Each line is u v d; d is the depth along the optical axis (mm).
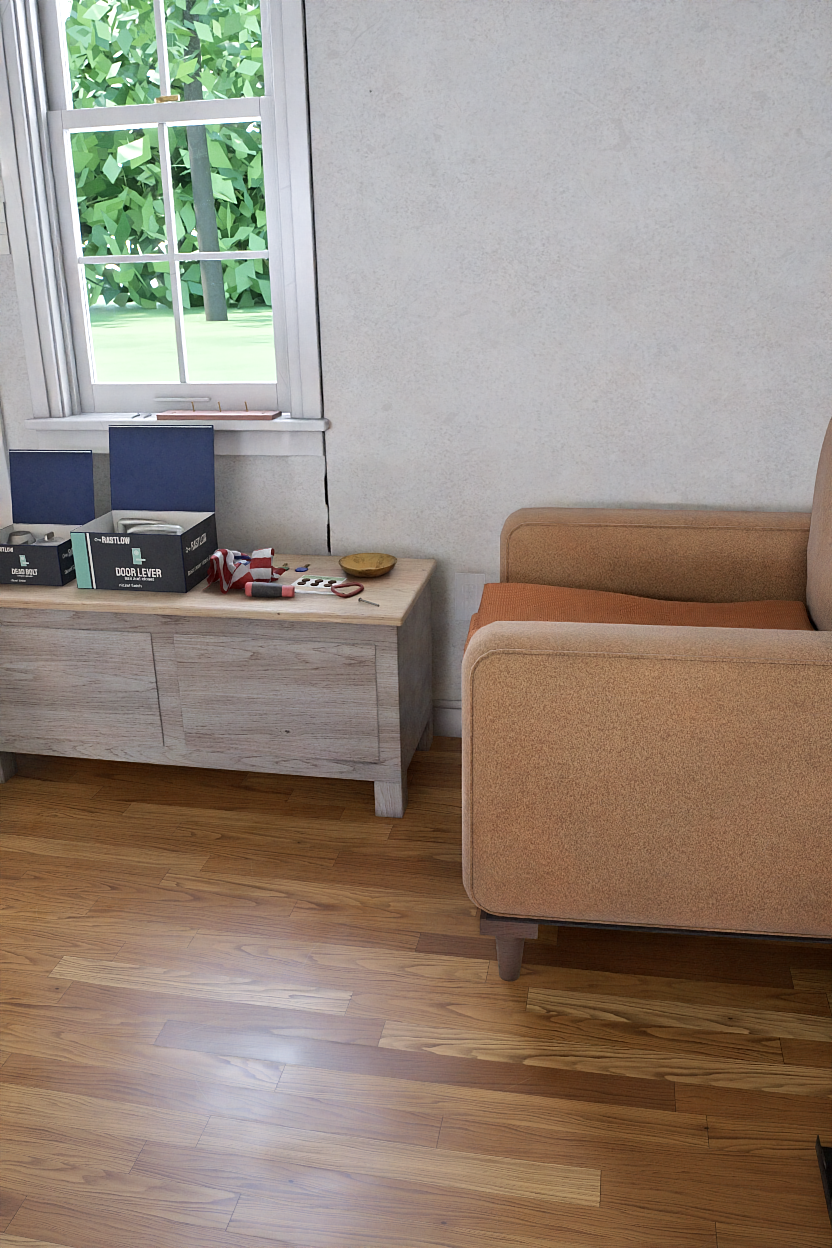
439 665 2439
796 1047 1483
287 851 2018
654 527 2022
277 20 2003
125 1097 1420
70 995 1624
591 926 1547
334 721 2072
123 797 2233
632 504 2219
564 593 1948
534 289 2103
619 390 2141
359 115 2048
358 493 2328
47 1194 1266
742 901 1464
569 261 2071
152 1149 1333
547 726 1412
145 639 2090
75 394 2412
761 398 2092
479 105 2000
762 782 1393
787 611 1862
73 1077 1456
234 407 2370
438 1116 1381
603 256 2055
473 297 2131
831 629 1657
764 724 1362
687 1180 1270
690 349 2085
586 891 1494
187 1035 1536
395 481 2302
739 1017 1547
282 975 1666
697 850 1443
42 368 2350
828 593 1700
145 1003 1605
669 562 2024
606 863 1472
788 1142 1320
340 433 2288
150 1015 1579
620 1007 1577
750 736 1372
